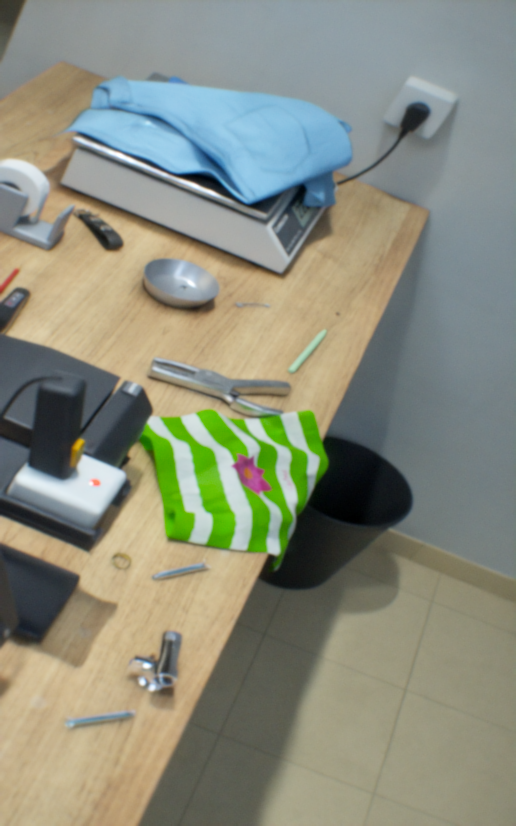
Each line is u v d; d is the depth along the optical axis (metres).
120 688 1.210
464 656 2.669
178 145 1.830
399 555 2.849
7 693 1.160
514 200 2.216
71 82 2.180
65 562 1.313
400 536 2.809
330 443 2.635
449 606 2.777
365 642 2.604
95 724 1.167
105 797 1.108
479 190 2.220
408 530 2.802
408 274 2.370
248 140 1.830
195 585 1.351
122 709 1.191
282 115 1.874
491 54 2.050
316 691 2.454
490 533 2.749
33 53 2.251
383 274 2.018
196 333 1.715
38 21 2.206
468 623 2.754
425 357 2.485
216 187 1.835
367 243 2.082
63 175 1.871
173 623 1.298
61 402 1.043
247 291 1.841
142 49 2.195
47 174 1.909
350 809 2.257
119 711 1.188
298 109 1.915
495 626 2.776
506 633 2.770
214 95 1.861
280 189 1.833
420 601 2.758
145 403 1.355
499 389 2.492
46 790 1.093
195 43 2.164
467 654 2.677
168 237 1.884
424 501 2.734
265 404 1.644
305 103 1.957
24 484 1.093
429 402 2.555
